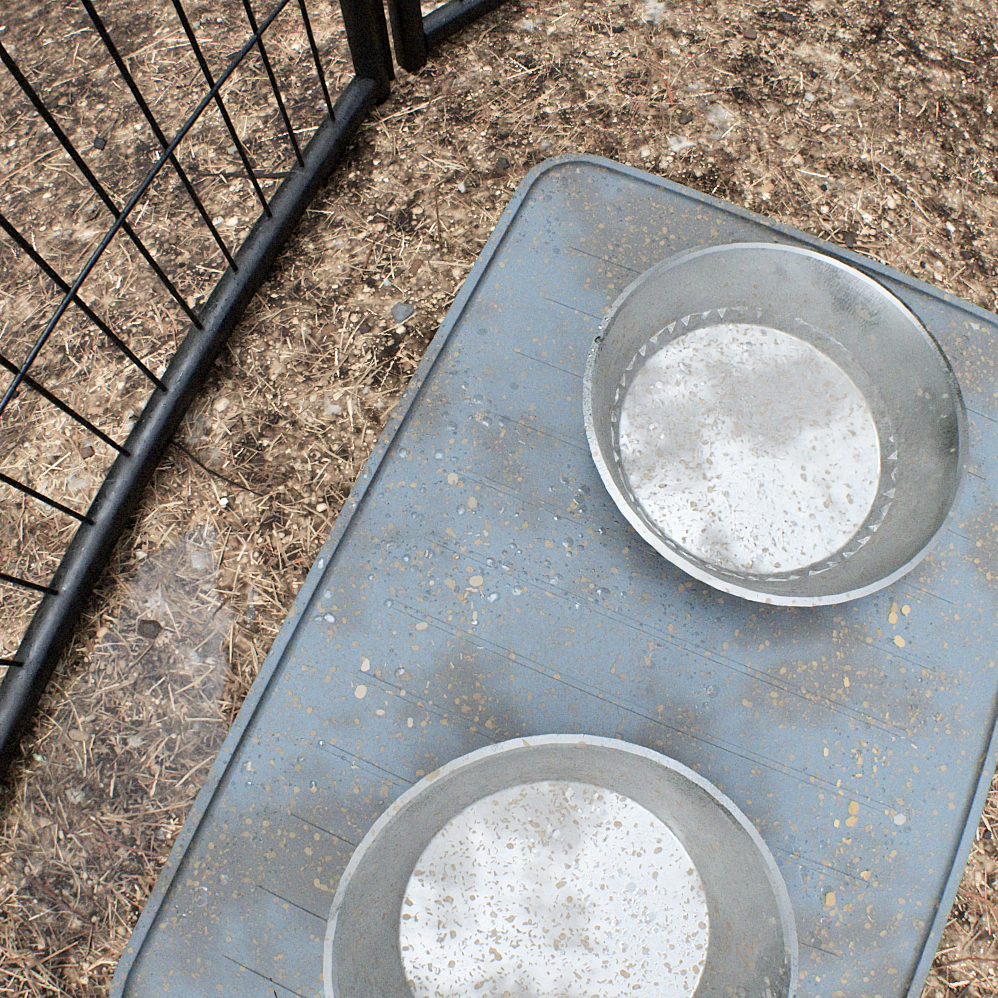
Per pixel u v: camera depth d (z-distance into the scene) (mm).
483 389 423
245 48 338
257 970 333
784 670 376
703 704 372
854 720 368
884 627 382
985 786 350
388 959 318
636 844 344
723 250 380
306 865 348
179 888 344
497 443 413
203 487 410
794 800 357
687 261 378
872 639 380
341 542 394
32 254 270
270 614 389
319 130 452
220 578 395
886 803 355
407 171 474
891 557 341
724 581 326
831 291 389
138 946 329
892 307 372
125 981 324
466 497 404
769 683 374
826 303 396
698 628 383
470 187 469
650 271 373
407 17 455
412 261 453
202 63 317
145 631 384
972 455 411
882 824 352
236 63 336
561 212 459
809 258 380
